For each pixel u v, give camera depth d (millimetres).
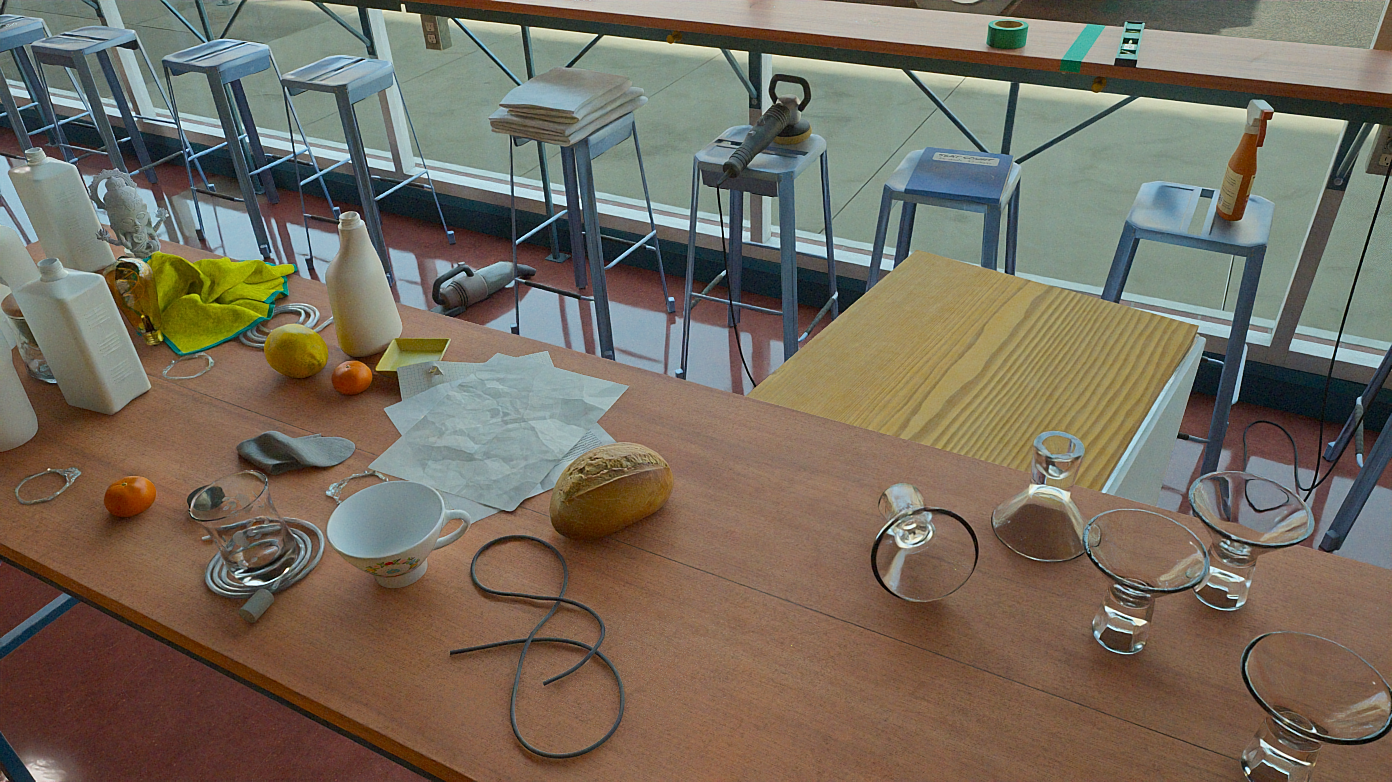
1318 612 979
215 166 4843
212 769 2113
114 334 1306
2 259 1507
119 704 2261
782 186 2726
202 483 1208
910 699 912
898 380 1830
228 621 1022
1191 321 3058
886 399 1783
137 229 1622
